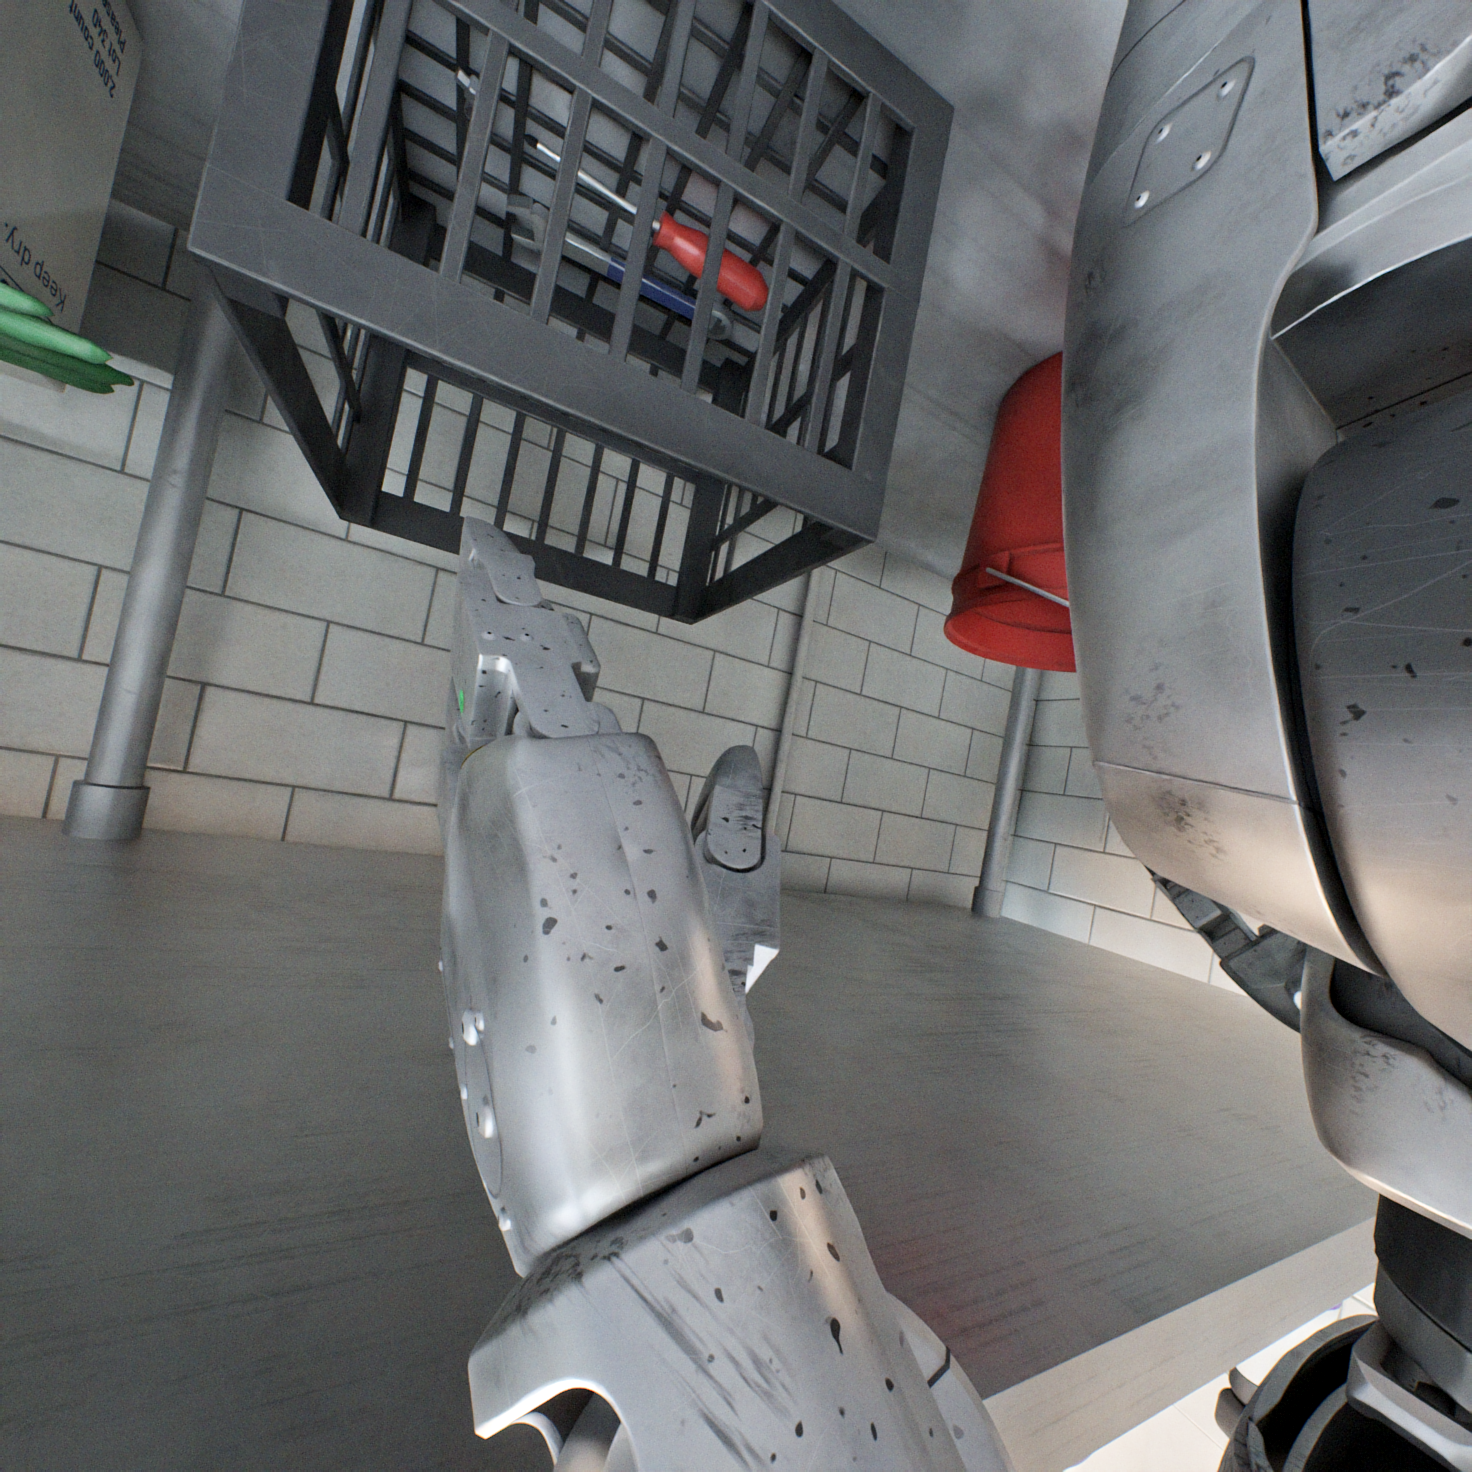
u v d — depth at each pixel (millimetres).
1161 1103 416
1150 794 110
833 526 363
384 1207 204
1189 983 868
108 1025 278
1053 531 523
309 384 373
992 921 1109
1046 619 724
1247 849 99
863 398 367
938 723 1213
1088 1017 595
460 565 165
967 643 707
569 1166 82
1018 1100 379
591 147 447
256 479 692
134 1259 170
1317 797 97
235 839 666
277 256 243
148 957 352
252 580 695
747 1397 67
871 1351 74
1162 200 118
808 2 336
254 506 693
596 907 93
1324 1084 151
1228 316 102
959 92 375
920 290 378
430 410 550
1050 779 1286
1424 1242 152
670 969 95
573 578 609
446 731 198
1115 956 980
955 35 348
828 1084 353
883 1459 67
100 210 426
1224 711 96
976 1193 274
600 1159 82
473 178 272
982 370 599
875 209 443
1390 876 84
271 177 241
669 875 103
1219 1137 380
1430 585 78
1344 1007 152
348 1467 132
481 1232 201
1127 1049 519
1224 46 115
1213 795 100
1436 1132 131
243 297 255
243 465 686
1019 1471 186
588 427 608
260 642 702
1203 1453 885
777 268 337
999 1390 179
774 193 333
